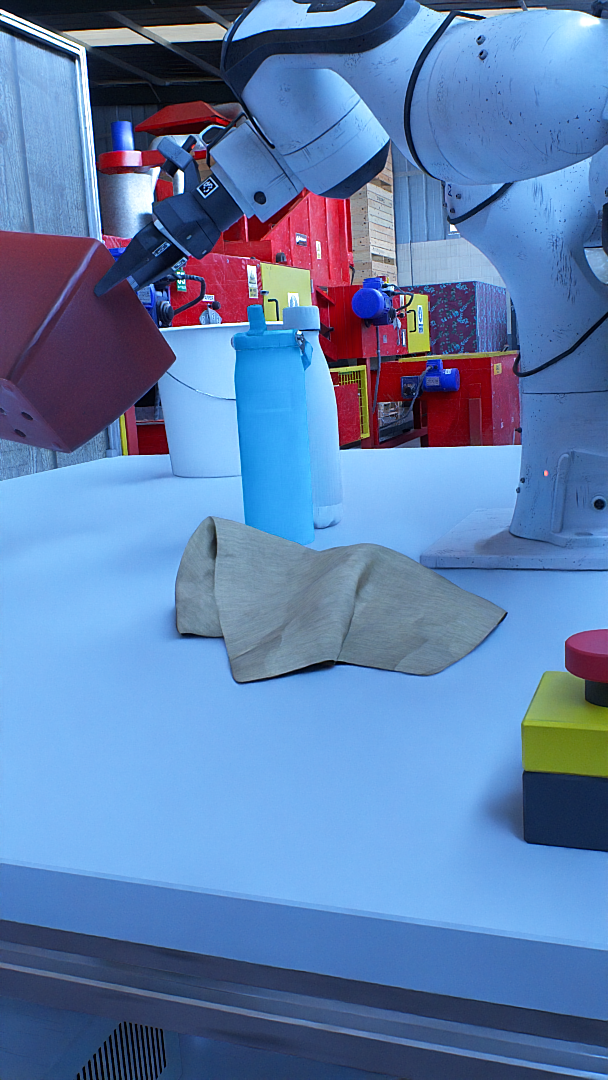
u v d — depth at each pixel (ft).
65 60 7.089
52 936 1.461
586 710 1.366
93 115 64.854
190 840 1.448
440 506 4.317
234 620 2.467
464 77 2.167
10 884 1.427
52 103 6.951
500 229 3.027
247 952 1.305
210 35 51.743
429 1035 1.293
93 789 1.644
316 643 2.187
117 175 25.920
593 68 2.031
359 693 2.027
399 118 2.404
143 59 57.514
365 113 2.978
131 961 1.418
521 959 1.170
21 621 2.784
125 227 26.148
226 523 2.657
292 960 1.283
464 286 22.783
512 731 1.778
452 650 2.232
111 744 1.836
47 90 6.895
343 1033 1.316
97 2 42.882
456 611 2.373
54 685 2.200
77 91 7.213
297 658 2.160
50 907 1.409
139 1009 1.430
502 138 2.148
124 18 48.976
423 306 22.297
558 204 2.987
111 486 5.784
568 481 3.138
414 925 1.211
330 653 2.165
